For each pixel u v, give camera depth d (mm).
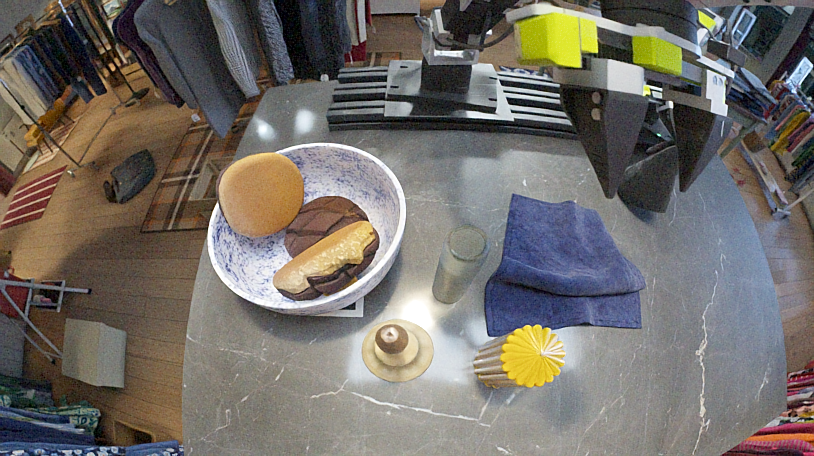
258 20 856
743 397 312
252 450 311
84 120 2056
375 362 345
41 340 1085
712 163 535
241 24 882
